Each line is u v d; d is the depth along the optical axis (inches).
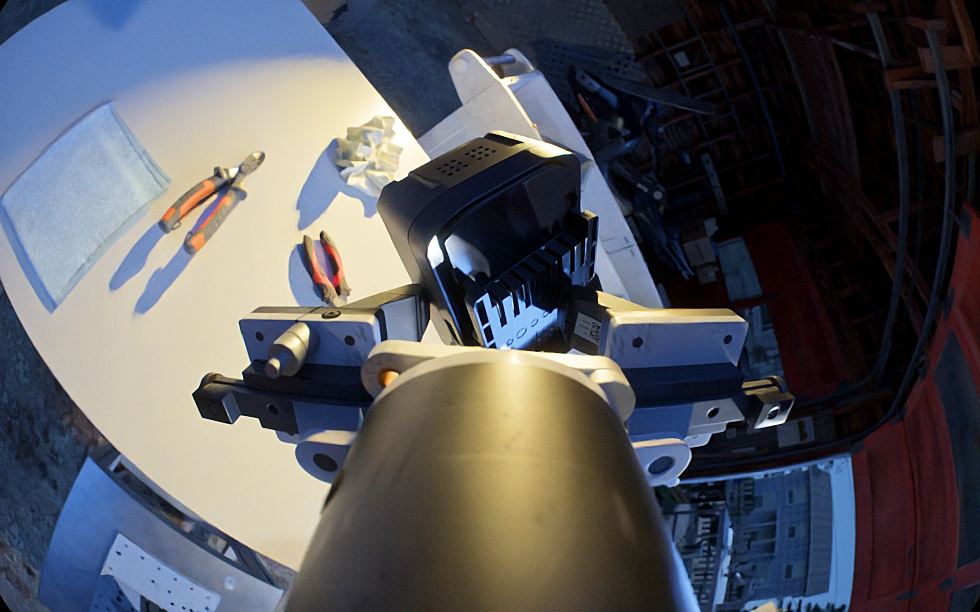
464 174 4.84
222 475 11.26
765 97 107.36
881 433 47.63
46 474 10.95
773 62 92.02
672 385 3.15
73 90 6.00
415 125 71.89
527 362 2.25
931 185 46.79
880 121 59.19
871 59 45.55
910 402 37.91
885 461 42.57
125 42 8.14
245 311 14.24
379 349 2.67
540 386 2.02
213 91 13.68
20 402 10.55
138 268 10.21
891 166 65.04
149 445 9.03
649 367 3.43
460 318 5.64
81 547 6.72
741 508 200.58
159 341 10.59
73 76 5.68
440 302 5.43
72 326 7.12
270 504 12.50
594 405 2.07
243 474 12.05
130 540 10.39
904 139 24.59
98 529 8.71
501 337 5.71
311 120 19.08
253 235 15.22
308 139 18.74
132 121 9.72
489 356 2.29
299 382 3.19
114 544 9.12
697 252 110.50
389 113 24.81
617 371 2.65
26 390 11.78
